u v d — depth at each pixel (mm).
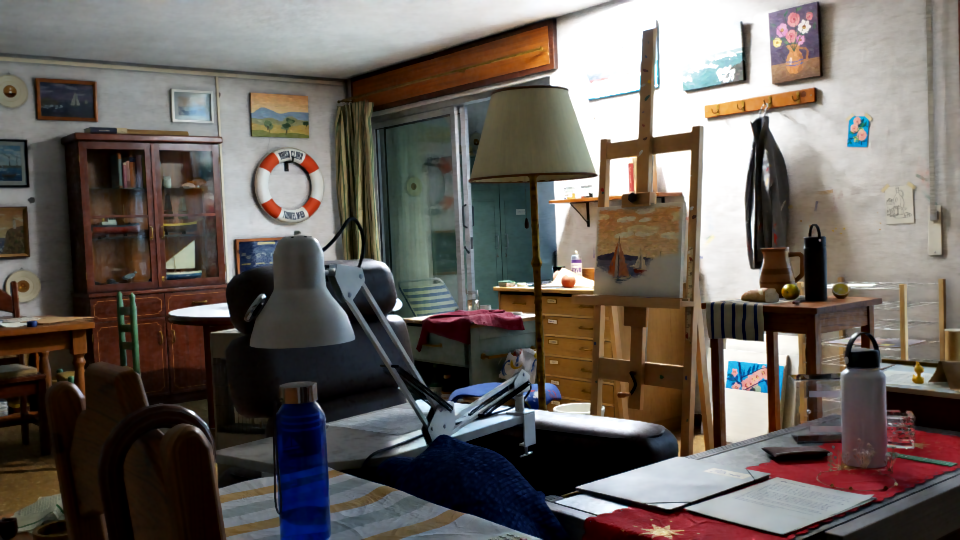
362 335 2521
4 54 6279
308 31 5995
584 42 5679
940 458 2031
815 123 4548
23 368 5155
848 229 4449
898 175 4243
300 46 6453
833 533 1586
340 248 7894
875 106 4307
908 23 4164
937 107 4088
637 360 3771
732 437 4779
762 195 4649
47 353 5395
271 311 1468
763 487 1856
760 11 4748
